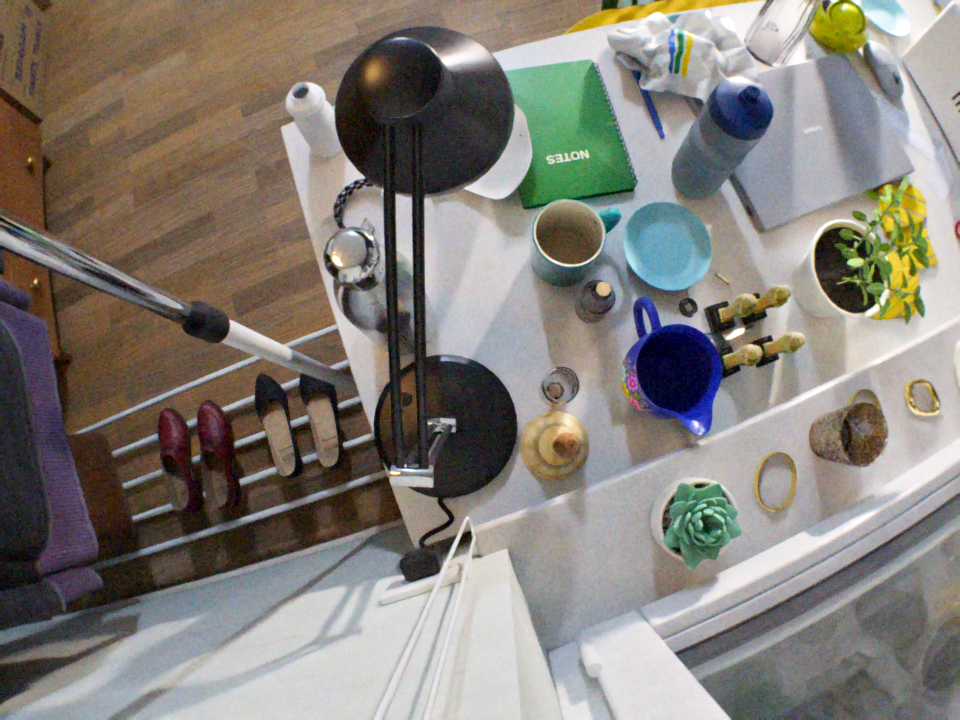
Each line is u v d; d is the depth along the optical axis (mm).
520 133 753
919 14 815
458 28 1614
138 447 1371
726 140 590
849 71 770
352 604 573
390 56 316
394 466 457
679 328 638
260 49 1623
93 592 1435
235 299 1526
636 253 755
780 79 768
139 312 1529
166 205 1566
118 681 448
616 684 409
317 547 1393
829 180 747
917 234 504
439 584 282
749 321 734
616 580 607
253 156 1576
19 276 1263
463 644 334
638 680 401
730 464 619
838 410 573
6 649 894
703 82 737
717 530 517
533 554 613
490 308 756
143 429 1489
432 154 393
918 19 813
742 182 747
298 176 783
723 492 553
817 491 613
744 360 664
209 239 1549
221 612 779
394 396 429
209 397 1496
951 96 714
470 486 713
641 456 731
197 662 472
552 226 744
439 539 724
